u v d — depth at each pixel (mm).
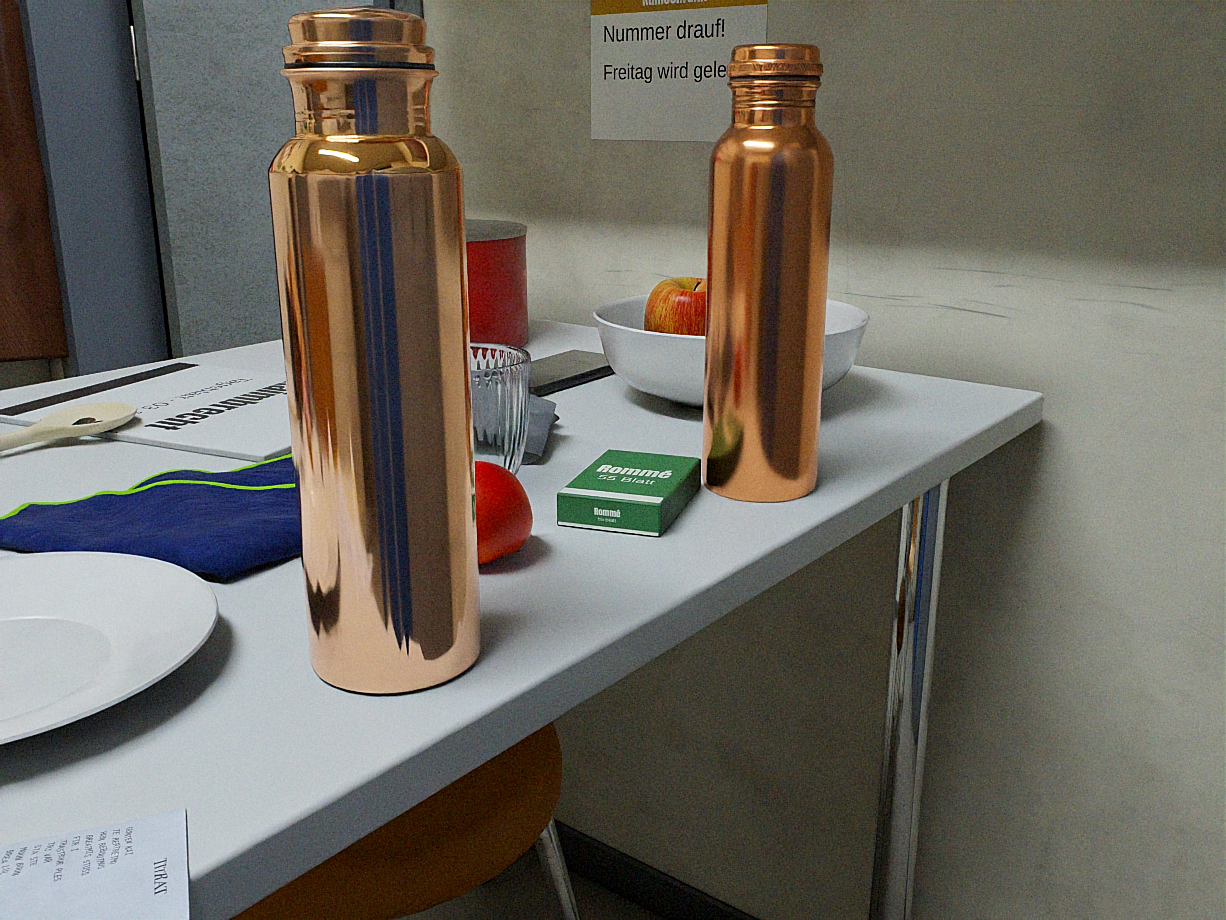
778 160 626
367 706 453
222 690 466
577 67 1197
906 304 1030
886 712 1021
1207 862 977
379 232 407
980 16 932
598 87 1185
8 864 358
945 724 1105
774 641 1210
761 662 1228
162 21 1968
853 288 1059
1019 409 904
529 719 475
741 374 666
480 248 1059
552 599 552
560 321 1294
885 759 1030
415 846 812
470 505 465
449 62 1308
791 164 627
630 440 815
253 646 504
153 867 355
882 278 1039
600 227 1227
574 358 1038
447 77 1315
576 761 1450
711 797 1319
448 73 1313
